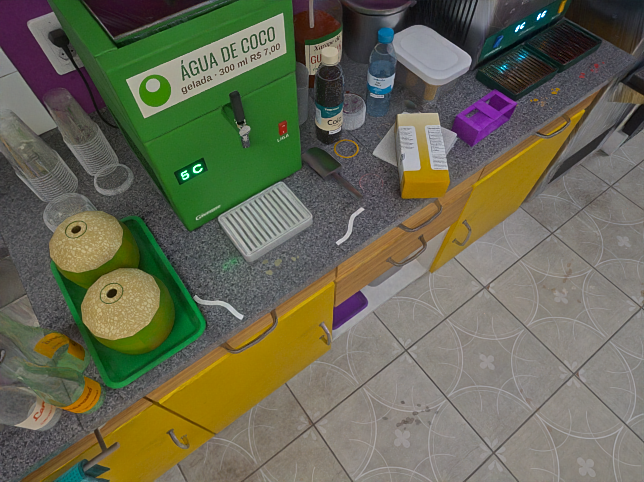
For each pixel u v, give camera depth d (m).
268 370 1.282
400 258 1.301
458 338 1.721
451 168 1.013
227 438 1.534
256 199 0.933
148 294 0.699
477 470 1.481
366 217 0.942
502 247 1.936
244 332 0.948
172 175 0.755
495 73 1.181
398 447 1.518
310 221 0.913
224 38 0.625
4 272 0.953
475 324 1.750
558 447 1.518
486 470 1.480
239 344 0.981
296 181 0.994
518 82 1.126
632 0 1.211
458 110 1.113
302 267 0.879
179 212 0.839
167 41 0.588
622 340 1.715
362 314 1.649
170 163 0.733
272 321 1.007
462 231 1.553
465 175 1.007
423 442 1.526
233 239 0.879
